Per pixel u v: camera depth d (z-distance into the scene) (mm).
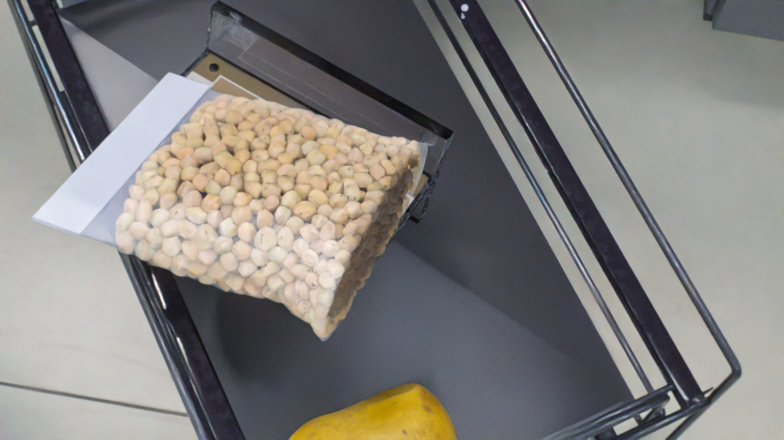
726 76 1219
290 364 774
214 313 784
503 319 790
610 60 1220
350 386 770
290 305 665
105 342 1093
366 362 776
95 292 1109
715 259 1147
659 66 1219
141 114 742
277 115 721
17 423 1063
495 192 823
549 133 773
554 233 1149
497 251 807
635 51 1225
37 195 1141
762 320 1127
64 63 776
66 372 1082
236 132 704
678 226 1157
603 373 780
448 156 831
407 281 797
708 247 1151
